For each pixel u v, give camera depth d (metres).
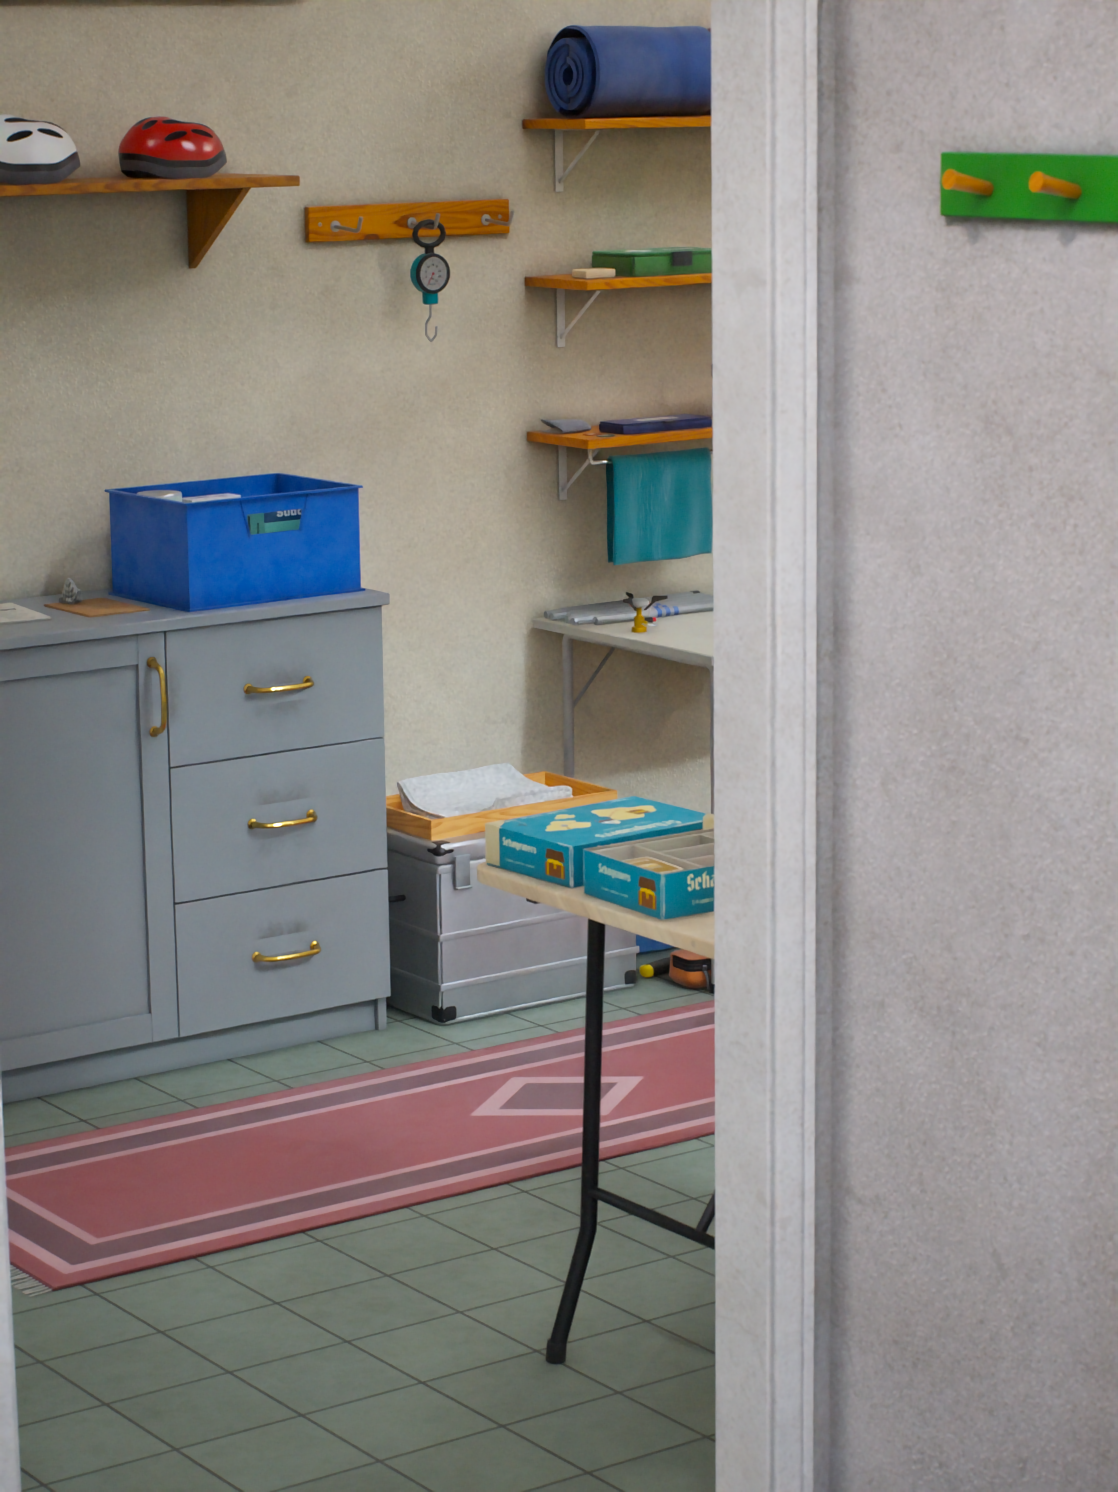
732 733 4.032
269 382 6.699
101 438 6.501
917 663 3.898
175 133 6.278
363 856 6.510
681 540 7.114
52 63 6.321
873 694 3.968
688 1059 6.383
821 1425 4.201
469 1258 5.342
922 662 3.891
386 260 6.813
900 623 3.914
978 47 3.689
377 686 6.470
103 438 6.503
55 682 6.076
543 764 7.233
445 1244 5.407
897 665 3.927
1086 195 3.559
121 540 6.414
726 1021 4.112
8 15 6.254
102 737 6.149
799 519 3.943
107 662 6.122
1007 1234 3.893
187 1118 6.059
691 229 7.246
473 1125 6.000
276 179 6.338
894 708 3.941
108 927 6.216
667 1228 4.702
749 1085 4.090
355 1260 5.339
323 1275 5.274
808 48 3.840
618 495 7.006
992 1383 3.946
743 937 4.064
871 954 4.030
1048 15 3.596
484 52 6.873
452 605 7.034
